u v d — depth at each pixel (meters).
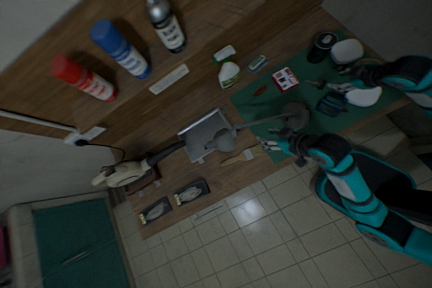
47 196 1.388
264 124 0.839
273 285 1.375
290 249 1.386
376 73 0.476
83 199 1.716
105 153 1.209
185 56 0.543
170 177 0.944
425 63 0.392
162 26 0.443
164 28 0.449
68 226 1.452
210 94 0.965
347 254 1.273
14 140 0.716
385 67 0.464
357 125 0.724
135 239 1.820
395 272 1.178
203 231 1.621
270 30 0.850
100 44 0.414
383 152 1.322
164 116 1.032
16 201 1.208
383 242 0.446
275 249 1.417
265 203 1.505
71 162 1.096
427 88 0.418
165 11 0.416
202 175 0.890
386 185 1.072
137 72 0.534
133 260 1.782
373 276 1.208
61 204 1.507
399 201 0.919
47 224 1.328
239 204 1.570
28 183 1.072
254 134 0.845
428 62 0.391
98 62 0.570
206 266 1.555
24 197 1.212
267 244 1.442
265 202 1.507
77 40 0.483
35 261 1.151
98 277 1.441
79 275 1.330
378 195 1.070
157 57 0.578
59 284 1.198
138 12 0.494
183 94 0.985
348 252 1.273
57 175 1.159
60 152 0.945
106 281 1.479
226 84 0.877
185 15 0.570
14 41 0.434
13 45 0.441
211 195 0.856
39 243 1.217
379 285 1.191
